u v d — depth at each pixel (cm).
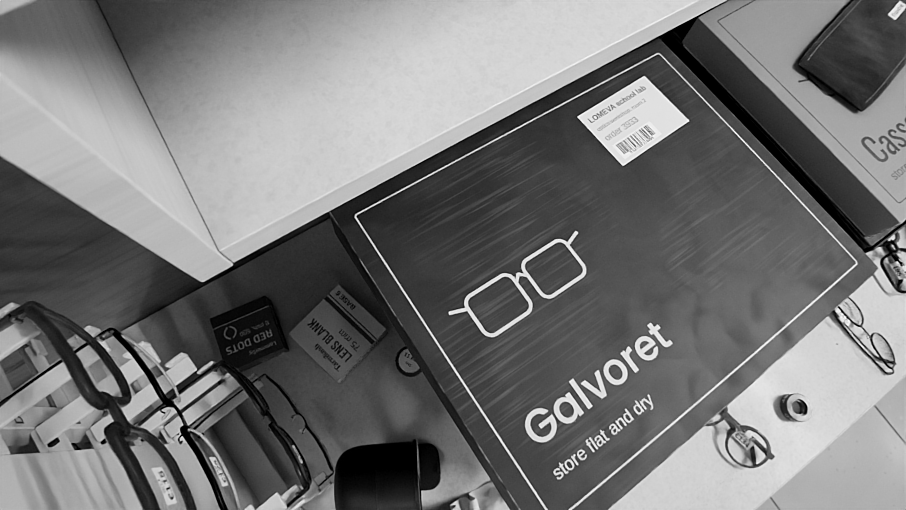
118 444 20.2
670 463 62.0
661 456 31.7
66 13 20.2
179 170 24.9
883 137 45.5
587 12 29.4
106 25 27.5
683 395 33.3
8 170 36.3
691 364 34.1
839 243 38.9
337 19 28.5
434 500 59.7
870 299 70.5
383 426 62.4
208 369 44.4
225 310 66.7
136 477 19.8
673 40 54.7
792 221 39.3
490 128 40.0
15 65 12.3
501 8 29.3
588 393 32.8
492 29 28.7
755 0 50.8
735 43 48.7
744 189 40.0
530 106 41.1
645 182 39.4
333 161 25.4
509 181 38.3
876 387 66.2
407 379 64.5
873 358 67.5
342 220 35.8
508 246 36.2
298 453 43.4
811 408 63.5
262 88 26.8
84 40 20.7
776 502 137.4
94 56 20.9
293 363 64.6
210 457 26.8
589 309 35.0
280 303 67.3
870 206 44.2
